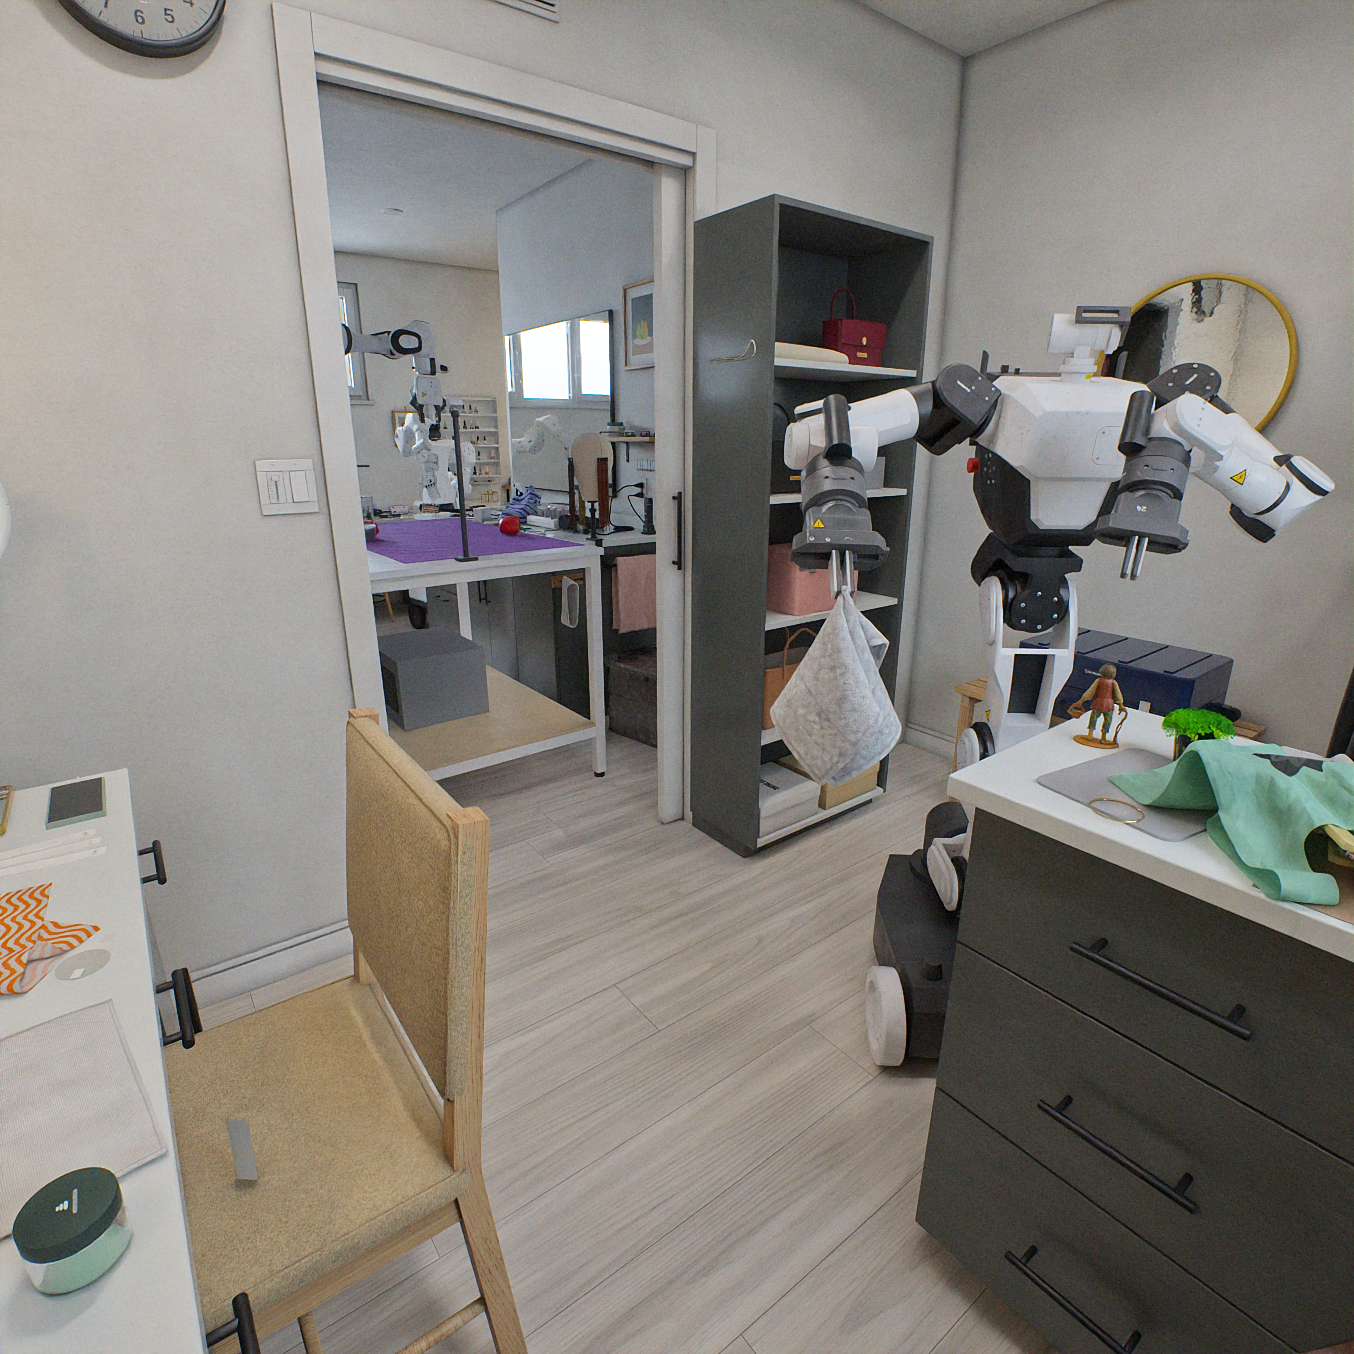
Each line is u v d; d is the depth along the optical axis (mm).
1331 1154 706
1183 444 1109
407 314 5638
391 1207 825
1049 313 2503
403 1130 910
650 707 3231
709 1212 1293
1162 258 2209
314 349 1576
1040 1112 967
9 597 1376
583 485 3216
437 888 802
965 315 2742
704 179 2042
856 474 1003
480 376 6087
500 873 2326
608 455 3188
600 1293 1165
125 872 959
